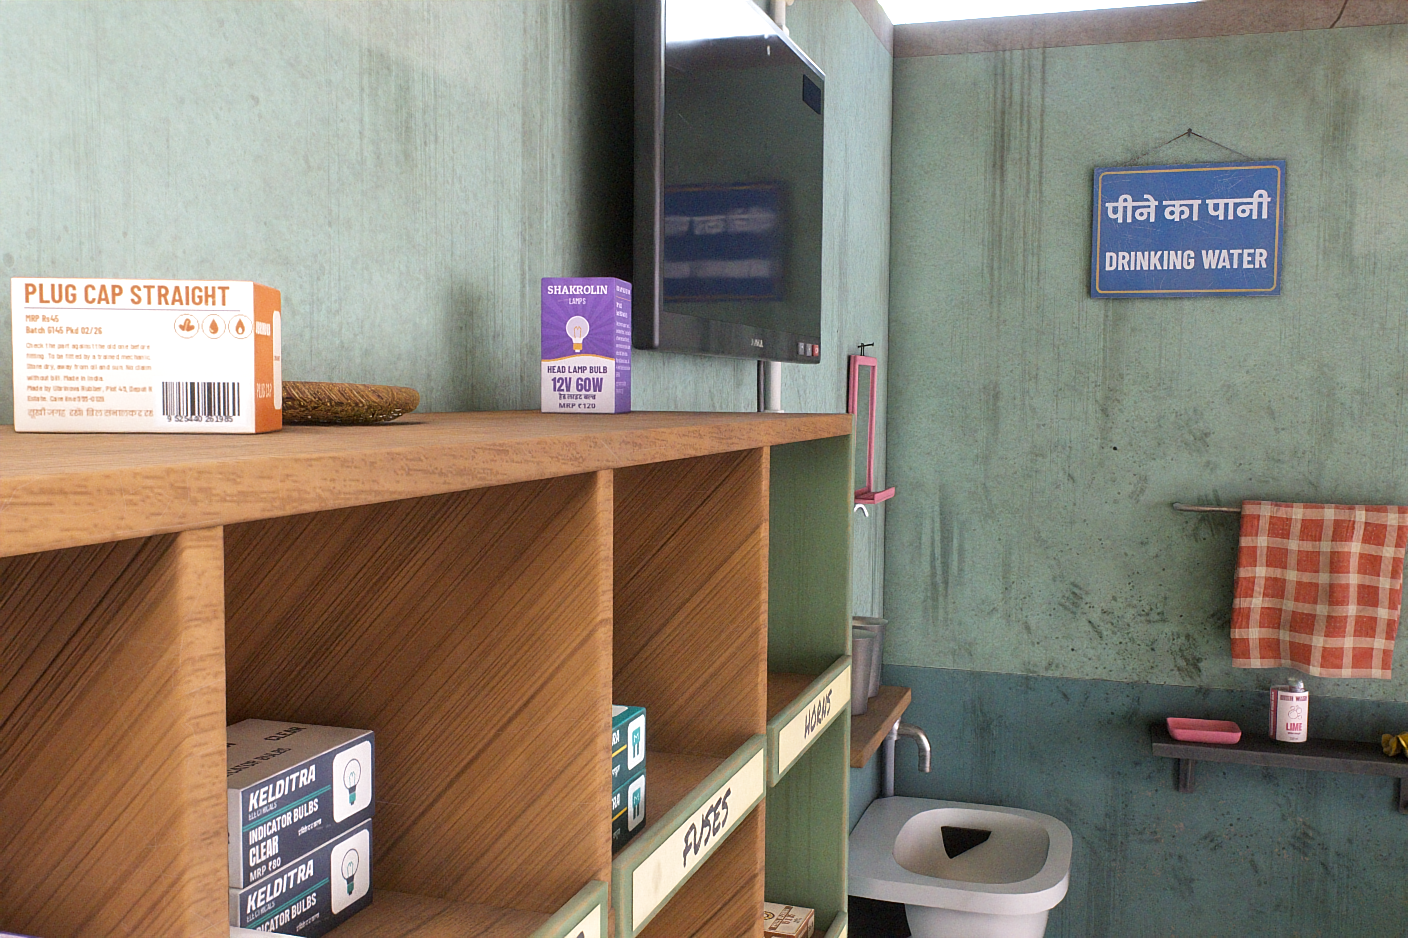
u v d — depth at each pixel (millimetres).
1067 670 2323
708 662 722
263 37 672
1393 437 2143
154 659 279
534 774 506
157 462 278
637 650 734
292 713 538
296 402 527
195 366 430
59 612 286
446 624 514
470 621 510
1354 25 2124
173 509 271
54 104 544
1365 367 2149
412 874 525
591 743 498
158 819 281
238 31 653
